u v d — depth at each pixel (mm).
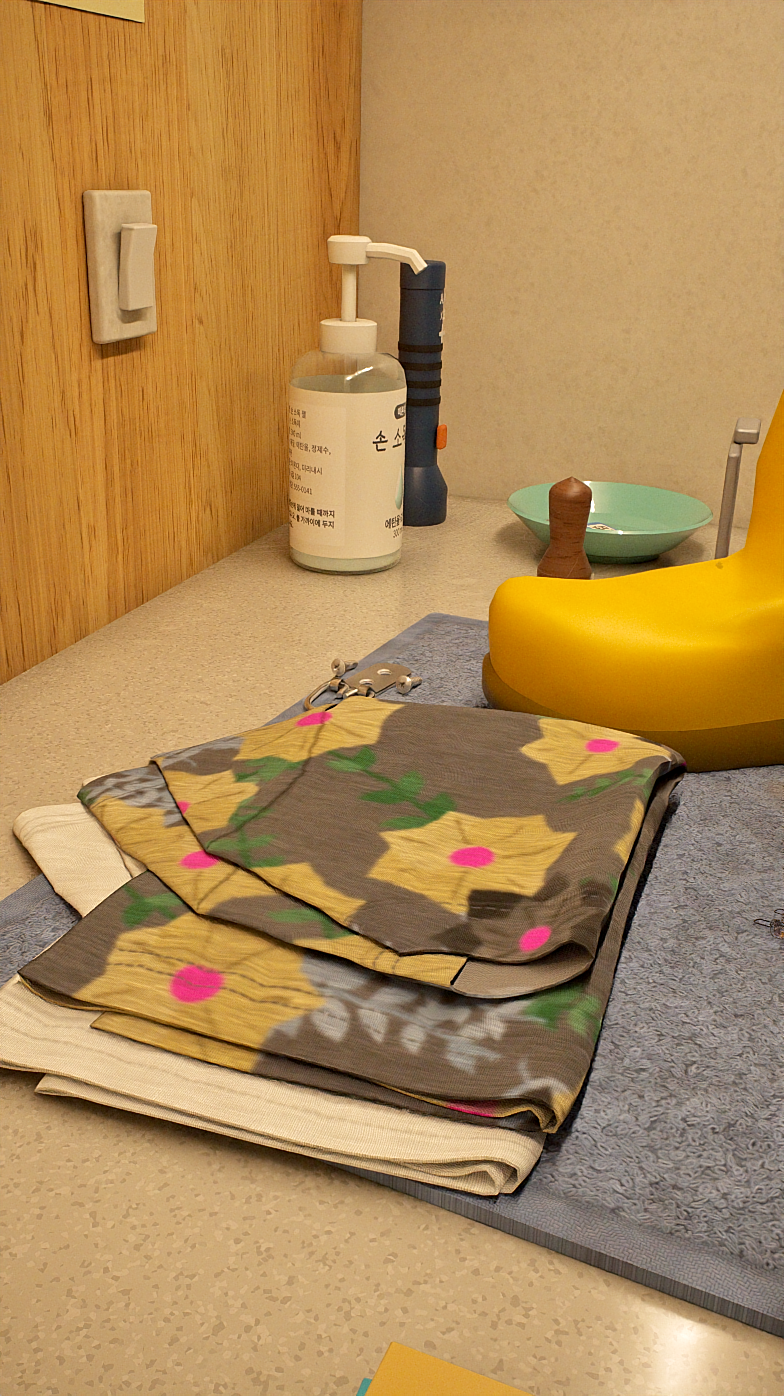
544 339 772
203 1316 233
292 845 351
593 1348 229
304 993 297
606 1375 224
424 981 293
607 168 725
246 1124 268
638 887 368
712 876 375
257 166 646
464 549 708
